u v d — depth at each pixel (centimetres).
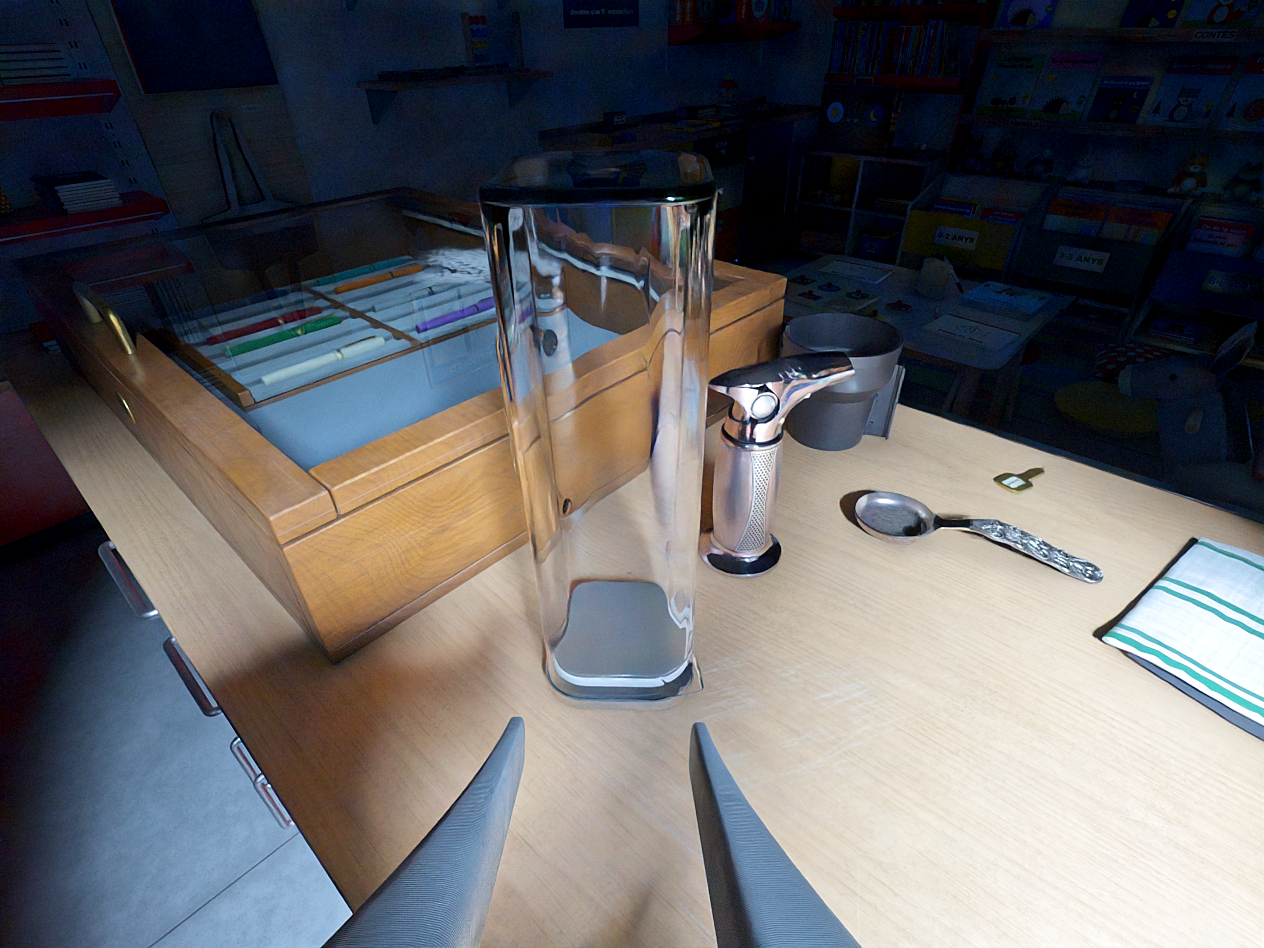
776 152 364.9
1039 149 316.1
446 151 271.9
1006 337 174.5
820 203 381.5
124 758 135.9
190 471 45.7
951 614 42.6
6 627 166.5
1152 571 45.5
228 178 212.7
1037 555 45.1
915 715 36.5
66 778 132.5
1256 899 28.7
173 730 141.1
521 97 278.2
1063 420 239.4
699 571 46.4
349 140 242.7
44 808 127.4
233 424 41.1
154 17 183.4
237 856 119.3
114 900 113.7
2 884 116.2
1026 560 46.7
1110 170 313.3
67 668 155.4
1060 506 51.7
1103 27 287.0
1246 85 267.3
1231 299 258.6
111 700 147.7
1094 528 49.4
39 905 113.2
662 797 33.0
